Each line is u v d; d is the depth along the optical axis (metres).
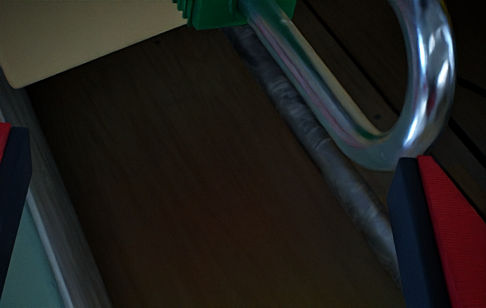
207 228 0.928
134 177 0.990
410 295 0.087
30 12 0.187
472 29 1.051
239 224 0.925
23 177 0.093
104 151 1.024
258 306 0.858
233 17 0.151
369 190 0.696
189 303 0.873
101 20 0.196
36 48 0.195
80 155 1.026
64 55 0.199
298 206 0.927
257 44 0.822
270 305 0.856
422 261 0.084
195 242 0.919
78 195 0.987
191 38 1.124
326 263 0.876
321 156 0.726
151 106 1.058
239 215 0.932
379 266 0.864
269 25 0.140
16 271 0.297
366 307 0.838
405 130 0.109
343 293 0.851
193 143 1.008
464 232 0.086
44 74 0.201
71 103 1.084
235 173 0.970
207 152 0.996
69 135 1.050
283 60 0.136
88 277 0.556
